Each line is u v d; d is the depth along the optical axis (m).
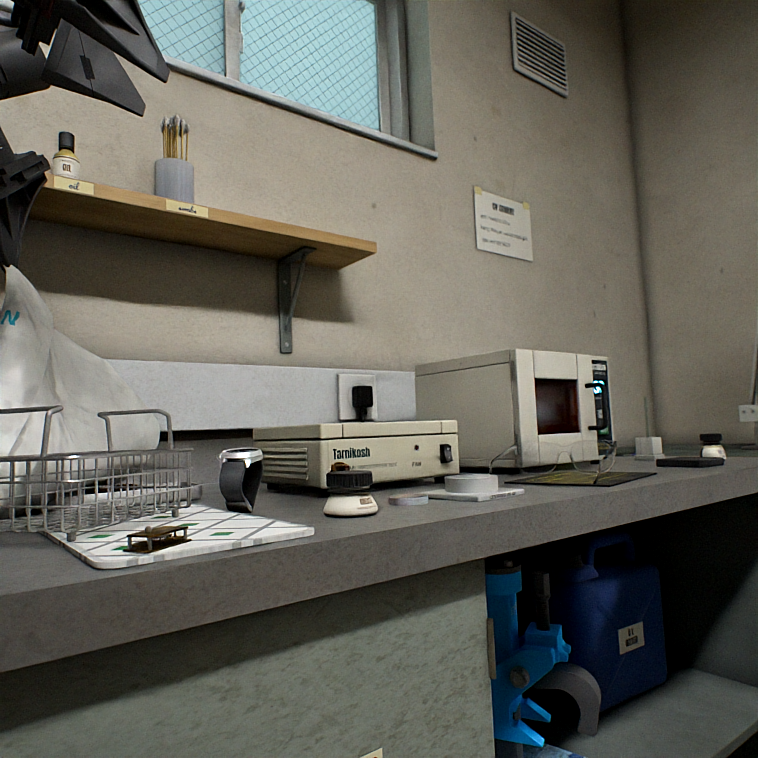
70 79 0.473
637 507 0.633
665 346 1.792
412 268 1.250
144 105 0.507
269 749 0.377
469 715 0.485
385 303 1.195
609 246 1.748
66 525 0.416
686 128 1.757
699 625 1.089
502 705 0.720
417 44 1.386
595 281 1.683
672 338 1.776
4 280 0.789
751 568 1.022
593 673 0.927
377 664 0.434
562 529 0.550
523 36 1.561
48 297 0.820
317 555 0.387
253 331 1.008
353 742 0.416
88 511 0.502
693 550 1.101
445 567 0.485
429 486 0.736
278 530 0.414
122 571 0.322
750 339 1.604
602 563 1.078
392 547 0.426
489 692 0.502
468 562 0.501
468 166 1.392
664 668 1.028
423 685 0.459
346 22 1.375
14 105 0.817
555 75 1.639
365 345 1.153
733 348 1.638
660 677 1.019
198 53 1.103
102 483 0.667
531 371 0.872
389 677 0.440
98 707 0.320
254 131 1.046
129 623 0.313
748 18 1.627
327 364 1.094
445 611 0.480
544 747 0.839
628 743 0.848
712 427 1.678
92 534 0.429
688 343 1.737
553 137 1.622
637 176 1.878
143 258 0.905
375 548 0.416
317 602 0.409
